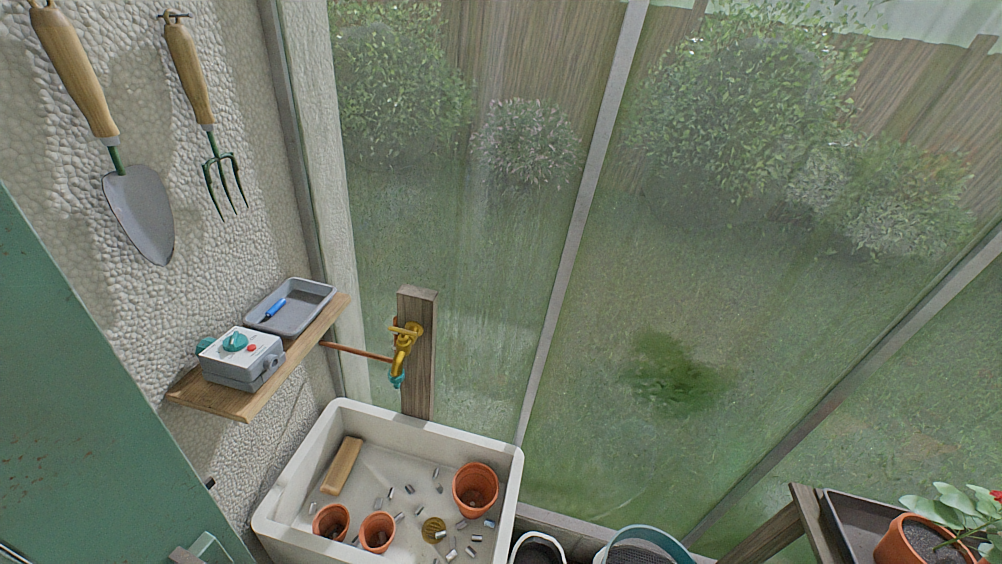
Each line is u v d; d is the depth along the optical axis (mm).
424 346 986
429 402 1117
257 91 695
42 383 342
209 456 782
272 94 730
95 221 494
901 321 725
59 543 396
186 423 707
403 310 930
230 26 615
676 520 1265
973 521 771
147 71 514
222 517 605
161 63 528
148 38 506
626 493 1242
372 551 975
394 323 981
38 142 424
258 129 717
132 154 519
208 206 650
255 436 913
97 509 421
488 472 1135
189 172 603
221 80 621
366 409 1175
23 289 311
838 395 836
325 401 1219
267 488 1012
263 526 906
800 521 959
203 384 669
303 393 1080
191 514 546
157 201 540
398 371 881
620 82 601
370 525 1041
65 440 372
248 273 774
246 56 656
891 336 738
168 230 564
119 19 471
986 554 736
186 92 551
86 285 500
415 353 1009
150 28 506
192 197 618
